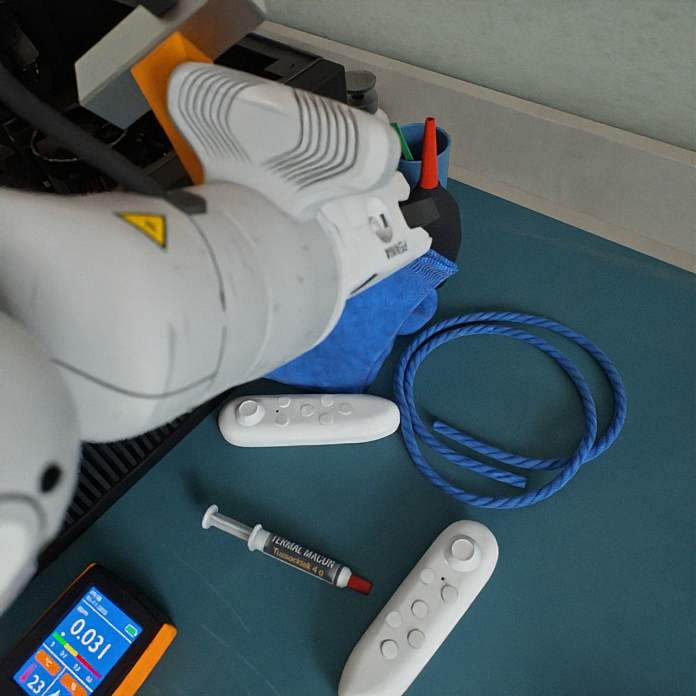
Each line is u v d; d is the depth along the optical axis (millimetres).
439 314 501
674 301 489
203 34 249
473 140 586
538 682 335
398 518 399
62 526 395
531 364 463
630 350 464
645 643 343
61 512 105
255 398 439
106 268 146
